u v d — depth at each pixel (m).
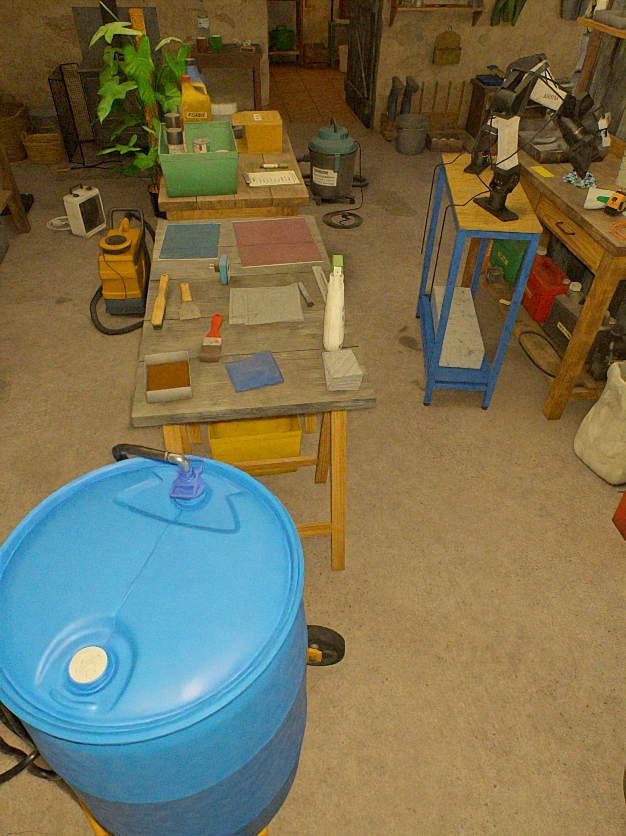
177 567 0.902
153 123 3.561
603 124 1.919
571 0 4.927
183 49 3.340
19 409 2.512
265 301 1.743
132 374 2.707
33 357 2.791
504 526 2.093
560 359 2.589
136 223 3.928
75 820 1.410
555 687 1.669
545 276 2.752
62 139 4.789
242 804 1.056
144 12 4.630
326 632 1.600
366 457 2.337
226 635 0.829
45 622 0.836
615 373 2.083
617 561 1.991
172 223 2.148
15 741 1.538
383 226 3.965
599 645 1.766
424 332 2.777
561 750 1.546
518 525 2.098
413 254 3.665
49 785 1.464
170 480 1.060
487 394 2.502
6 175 3.526
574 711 1.621
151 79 3.462
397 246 3.744
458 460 2.334
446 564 1.970
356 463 2.311
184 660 0.800
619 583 1.927
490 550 2.015
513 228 1.994
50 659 0.808
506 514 2.134
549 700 1.642
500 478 2.265
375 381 2.702
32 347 2.851
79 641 0.831
